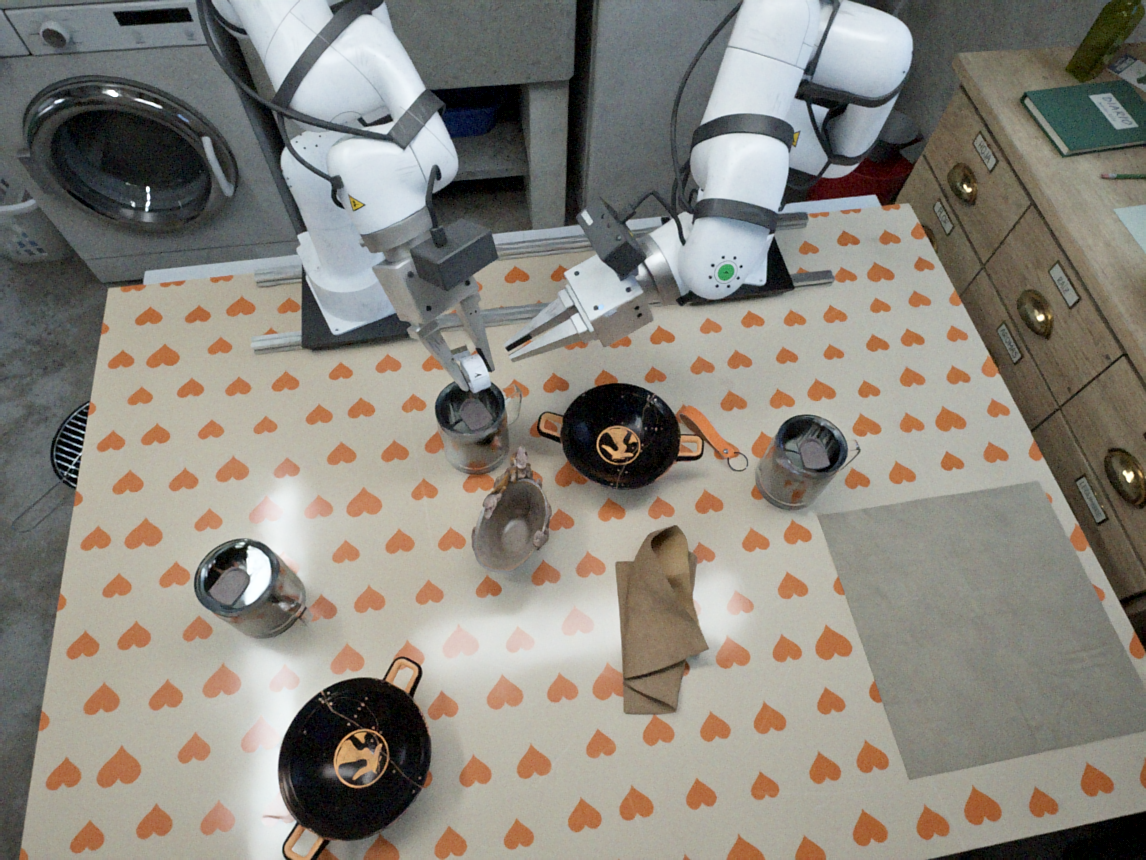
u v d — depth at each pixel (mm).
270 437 1029
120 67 1608
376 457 1020
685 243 748
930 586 958
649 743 857
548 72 1778
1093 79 1367
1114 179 1239
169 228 1959
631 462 996
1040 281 1264
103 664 877
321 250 994
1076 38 1663
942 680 901
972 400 1100
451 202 2385
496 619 919
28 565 1767
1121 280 1130
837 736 867
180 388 1062
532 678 887
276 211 2025
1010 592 958
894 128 2243
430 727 856
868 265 1221
